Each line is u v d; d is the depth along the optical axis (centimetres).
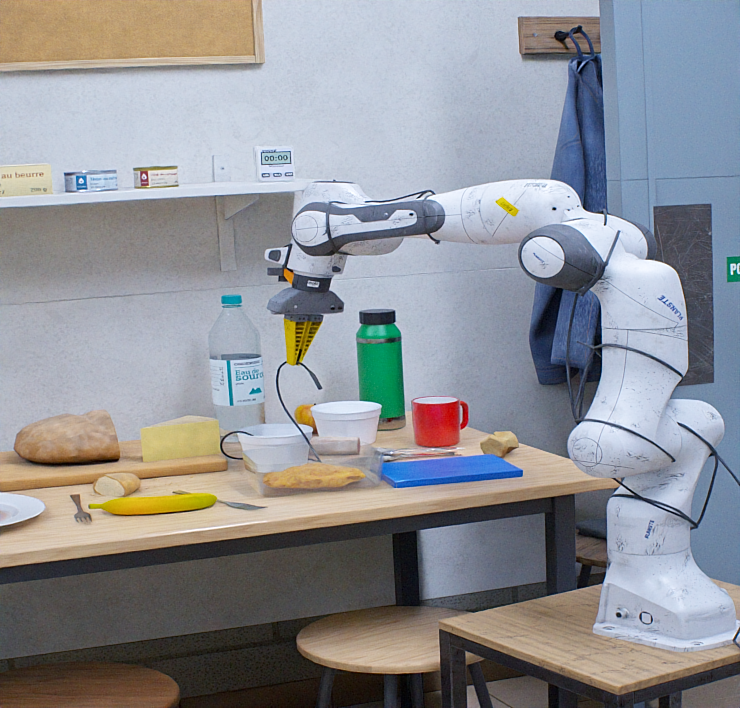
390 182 309.9
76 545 222.8
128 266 293.8
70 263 289.6
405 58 306.3
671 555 224.8
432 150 311.9
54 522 235.6
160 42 287.0
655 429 218.2
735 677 271.9
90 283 291.7
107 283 292.9
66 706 225.2
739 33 249.0
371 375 295.8
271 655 318.9
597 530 306.5
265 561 314.6
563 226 219.3
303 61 298.9
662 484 226.3
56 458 264.9
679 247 251.9
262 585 315.3
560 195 225.8
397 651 246.0
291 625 319.4
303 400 311.4
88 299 292.1
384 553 324.0
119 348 296.0
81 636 303.2
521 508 256.1
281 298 257.4
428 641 250.3
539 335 320.8
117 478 251.0
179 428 269.4
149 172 277.9
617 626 227.3
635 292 217.3
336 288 309.7
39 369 291.1
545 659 217.0
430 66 308.5
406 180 311.0
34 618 299.1
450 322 320.0
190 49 289.3
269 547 240.7
